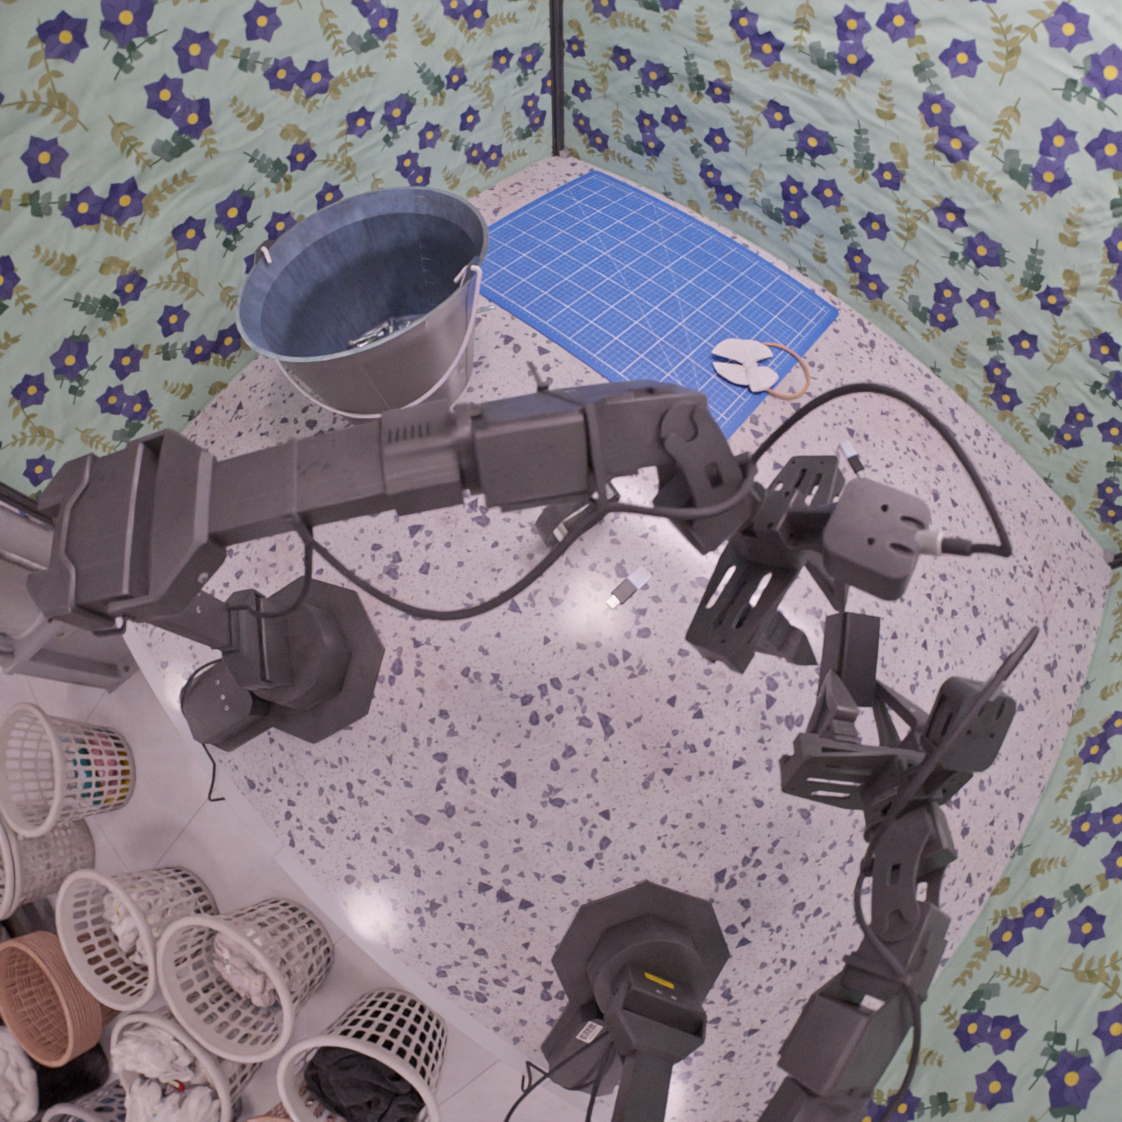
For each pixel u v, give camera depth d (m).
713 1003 0.478
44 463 0.524
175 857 1.253
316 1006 1.118
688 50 0.564
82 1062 0.834
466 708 0.604
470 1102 1.019
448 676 0.616
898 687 0.595
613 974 0.433
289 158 0.546
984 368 0.654
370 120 0.590
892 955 0.182
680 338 0.757
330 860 0.544
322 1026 1.095
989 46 0.290
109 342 0.516
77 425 0.545
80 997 0.751
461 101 0.674
